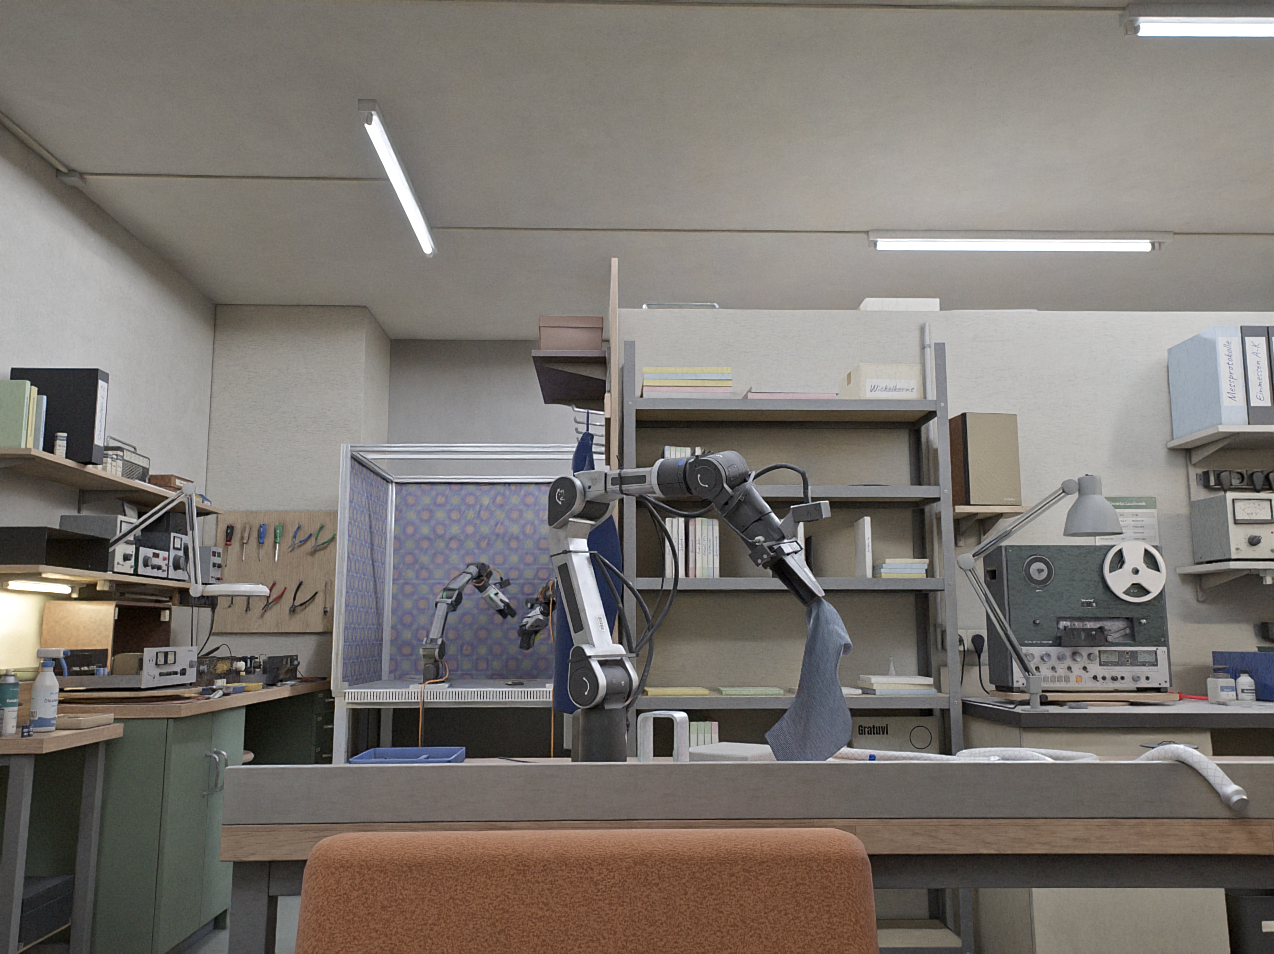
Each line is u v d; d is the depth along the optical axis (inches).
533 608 195.62
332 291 213.83
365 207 172.01
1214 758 71.06
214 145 150.57
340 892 41.37
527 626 194.28
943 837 47.30
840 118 142.78
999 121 143.95
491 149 151.54
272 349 220.79
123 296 180.10
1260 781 48.12
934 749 134.05
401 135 147.37
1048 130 146.63
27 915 111.31
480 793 46.91
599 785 47.13
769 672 139.17
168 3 117.17
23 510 149.68
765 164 156.52
